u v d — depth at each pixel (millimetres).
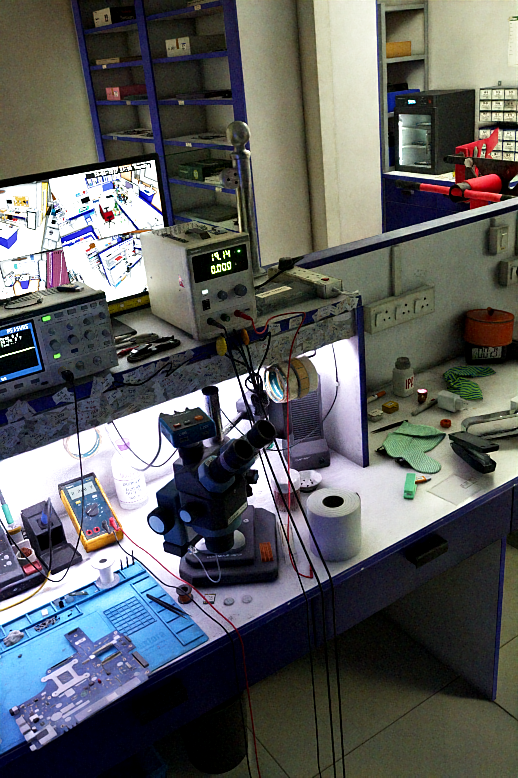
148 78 3798
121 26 3908
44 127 5260
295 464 1842
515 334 2369
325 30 3123
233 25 3034
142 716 1272
